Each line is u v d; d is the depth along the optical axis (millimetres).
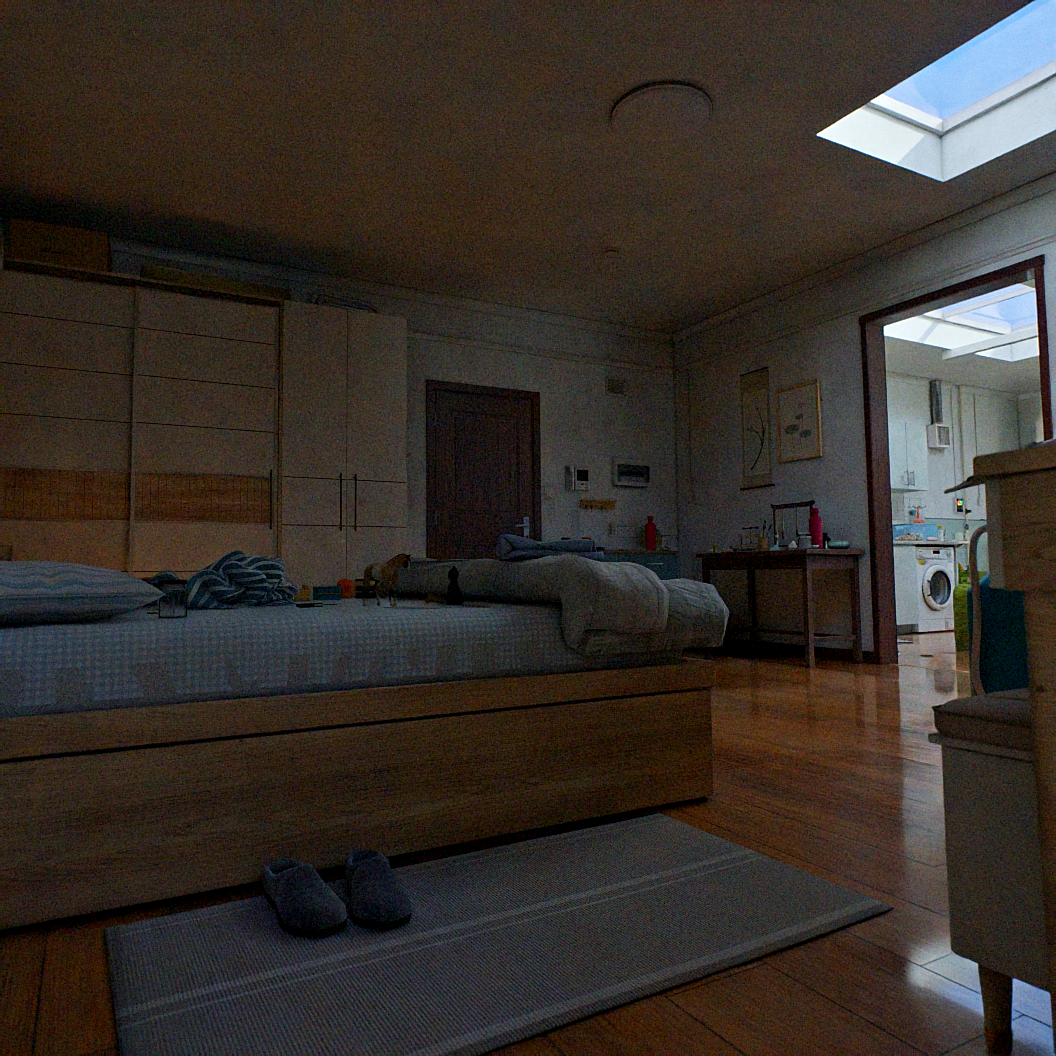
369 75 3346
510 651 1933
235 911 1440
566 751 1928
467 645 1879
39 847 1397
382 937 1331
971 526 9065
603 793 1971
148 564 4376
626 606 1949
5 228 4664
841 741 2852
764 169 4165
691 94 3438
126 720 1475
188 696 1580
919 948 1287
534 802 1876
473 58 3243
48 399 4221
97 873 1437
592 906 1445
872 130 4050
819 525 5302
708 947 1282
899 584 7489
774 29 3090
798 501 5791
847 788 2237
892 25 3074
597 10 2975
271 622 1699
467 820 1791
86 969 1248
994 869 987
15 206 4485
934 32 3117
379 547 5005
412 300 5897
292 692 1681
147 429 4417
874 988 1166
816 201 4532
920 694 3907
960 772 1026
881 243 5125
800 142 3906
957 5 2969
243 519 4634
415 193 4385
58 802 1415
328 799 1644
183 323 4543
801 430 5767
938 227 4845
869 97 3541
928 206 4610
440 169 4128
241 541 4620
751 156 4033
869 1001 1131
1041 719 845
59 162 4017
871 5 2964
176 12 2961
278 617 1778
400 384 5144
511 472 6215
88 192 4332
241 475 4641
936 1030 1058
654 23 3048
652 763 2049
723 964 1229
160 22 3013
